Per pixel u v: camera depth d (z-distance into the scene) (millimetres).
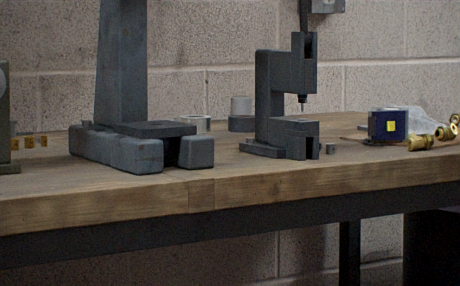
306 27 1644
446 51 2664
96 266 2167
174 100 2240
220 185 1483
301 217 1598
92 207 1376
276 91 1698
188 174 1508
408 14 2585
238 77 2325
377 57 2540
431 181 1707
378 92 2550
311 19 2423
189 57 2252
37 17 2056
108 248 1421
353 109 2511
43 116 2078
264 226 1561
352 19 2490
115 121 1649
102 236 1415
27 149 1791
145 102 1659
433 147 1781
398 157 1682
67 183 1430
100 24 1684
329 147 1718
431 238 2250
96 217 1381
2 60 1495
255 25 2339
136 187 1410
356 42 2501
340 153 1732
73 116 2113
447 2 2654
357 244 2458
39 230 1338
